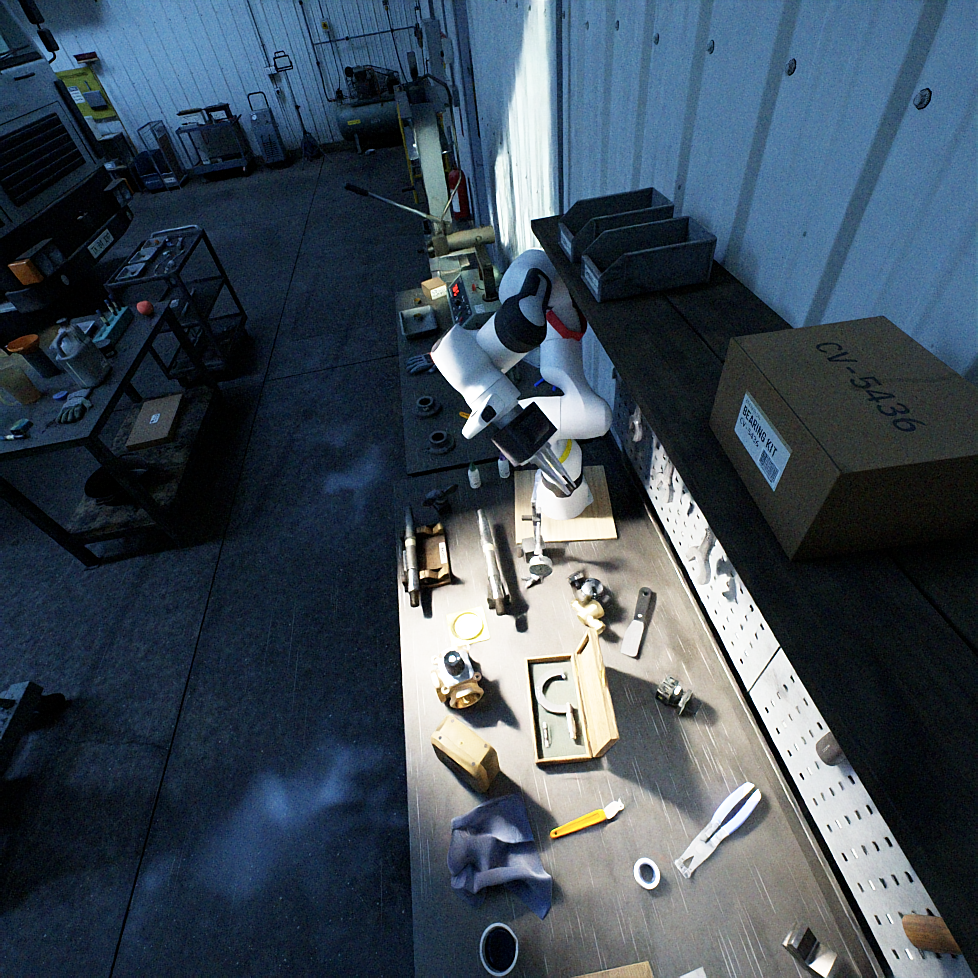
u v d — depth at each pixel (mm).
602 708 1039
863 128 578
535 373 2097
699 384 660
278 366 4032
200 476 3229
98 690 2293
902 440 398
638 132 1113
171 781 1986
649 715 1112
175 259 3557
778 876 902
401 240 5532
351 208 6501
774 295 789
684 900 896
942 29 475
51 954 1664
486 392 903
